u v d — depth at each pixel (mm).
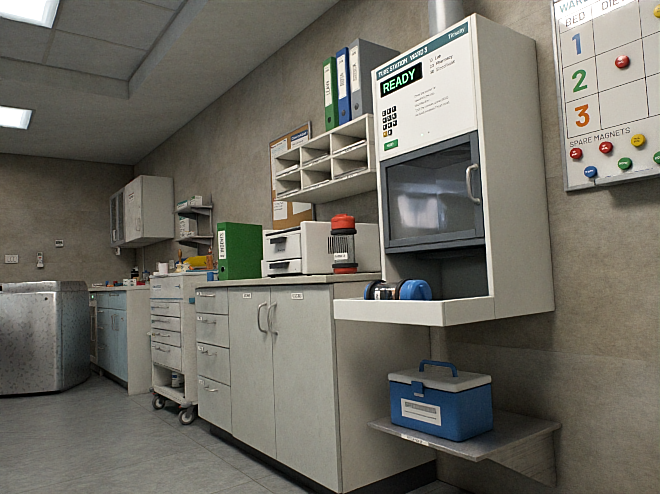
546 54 1703
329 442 1836
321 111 2803
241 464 2379
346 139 2270
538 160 1684
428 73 1690
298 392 2011
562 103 1641
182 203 4174
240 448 2604
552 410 1684
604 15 1532
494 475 1871
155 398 3503
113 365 4429
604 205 1546
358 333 1902
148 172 5567
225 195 3868
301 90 2975
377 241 2211
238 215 3679
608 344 1536
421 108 1717
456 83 1592
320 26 2813
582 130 1587
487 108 1532
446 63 1626
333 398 1816
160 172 5211
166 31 3177
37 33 3153
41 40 3244
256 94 3447
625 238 1497
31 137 4788
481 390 1596
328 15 2749
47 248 5440
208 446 2665
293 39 3049
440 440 1538
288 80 3097
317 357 1900
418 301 1404
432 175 2073
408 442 2012
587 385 1589
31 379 4126
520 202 1599
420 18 2184
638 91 1453
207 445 2682
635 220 1474
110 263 5814
